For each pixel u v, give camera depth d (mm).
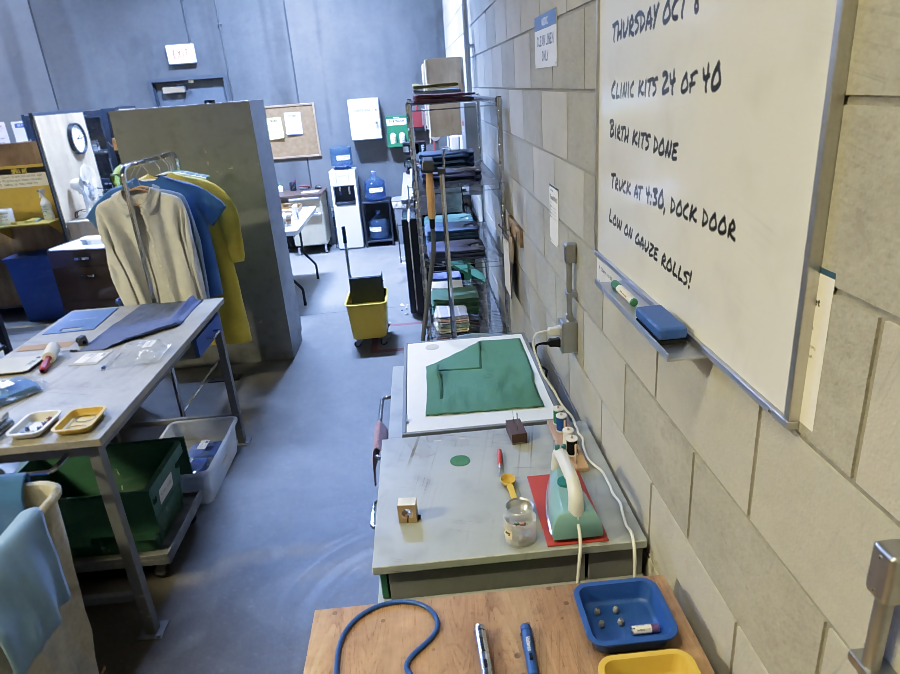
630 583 1236
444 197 2680
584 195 1786
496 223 3979
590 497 1620
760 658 990
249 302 4695
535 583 1504
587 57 1633
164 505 2763
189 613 2526
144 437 3893
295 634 2390
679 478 1254
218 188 3848
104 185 7414
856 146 665
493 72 3482
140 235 3423
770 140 807
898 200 614
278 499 3197
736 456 1001
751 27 828
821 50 692
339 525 2972
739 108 877
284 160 8017
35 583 1675
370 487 3237
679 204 1108
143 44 7457
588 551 1460
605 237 1580
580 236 1873
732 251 933
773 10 775
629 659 1076
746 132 864
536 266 2670
